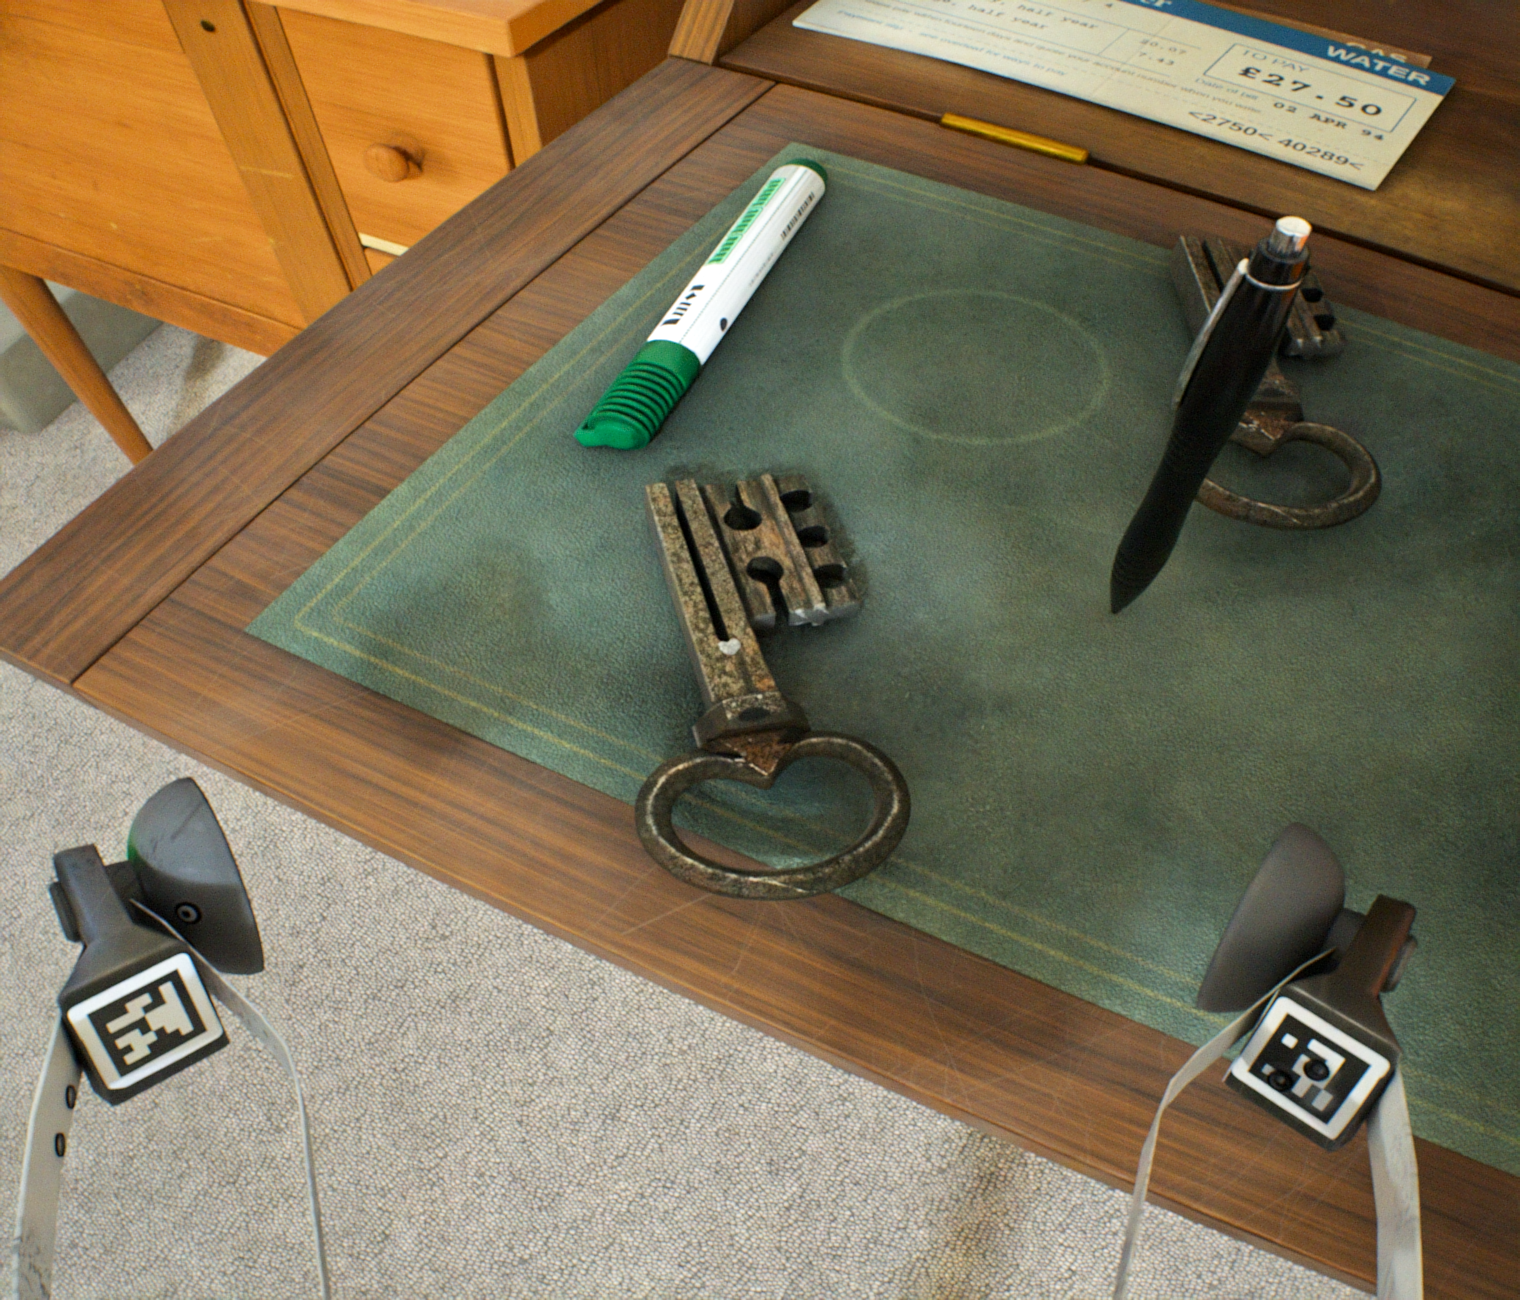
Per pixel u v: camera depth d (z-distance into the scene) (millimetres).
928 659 304
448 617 311
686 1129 932
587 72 527
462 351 362
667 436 342
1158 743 291
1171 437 242
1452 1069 248
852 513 328
